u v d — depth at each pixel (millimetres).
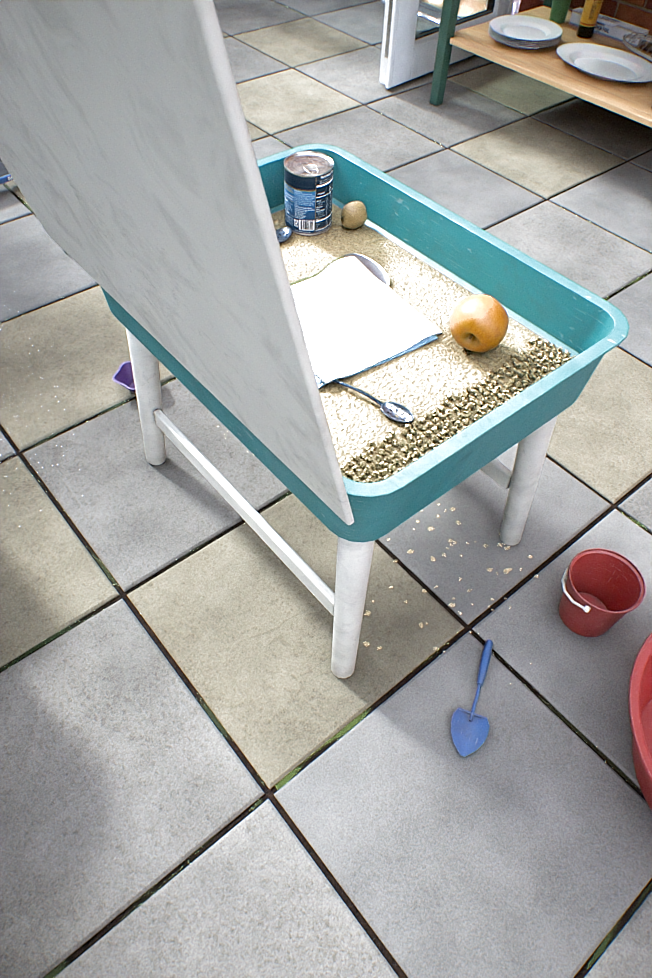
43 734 1124
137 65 396
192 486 1463
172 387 1657
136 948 943
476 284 1164
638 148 2548
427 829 1050
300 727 1144
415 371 1034
